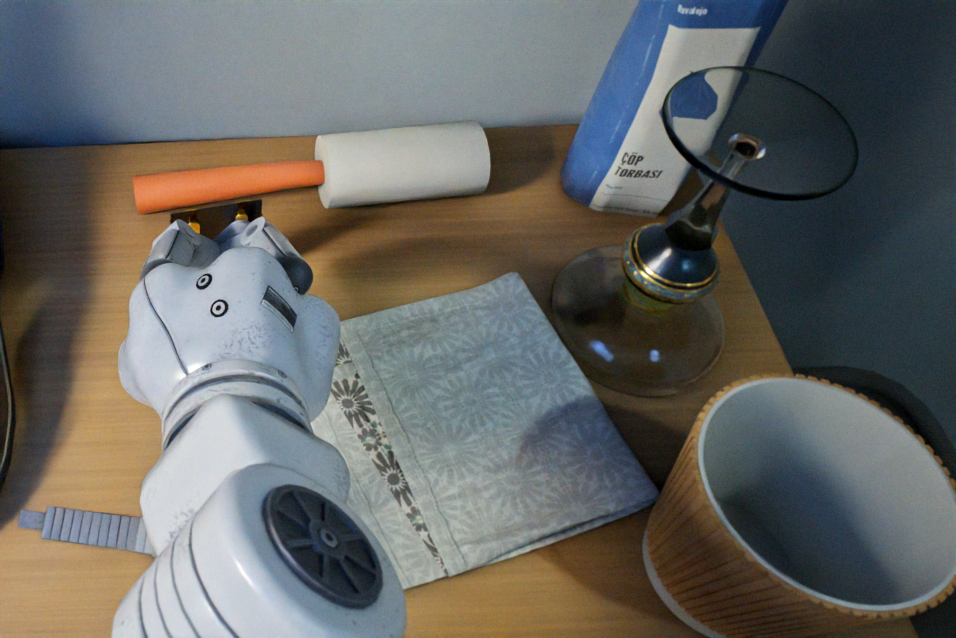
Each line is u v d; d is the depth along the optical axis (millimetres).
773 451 473
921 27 642
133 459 545
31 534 521
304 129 711
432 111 699
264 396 373
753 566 392
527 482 521
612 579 493
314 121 705
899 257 856
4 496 535
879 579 427
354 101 689
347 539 308
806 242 835
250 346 401
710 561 419
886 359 1003
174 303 423
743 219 808
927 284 891
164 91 678
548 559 501
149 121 702
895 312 930
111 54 650
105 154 684
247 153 678
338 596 283
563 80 676
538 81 676
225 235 515
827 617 391
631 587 491
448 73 669
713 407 431
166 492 360
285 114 699
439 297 597
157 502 362
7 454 541
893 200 790
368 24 633
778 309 922
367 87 678
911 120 714
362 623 284
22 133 710
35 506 531
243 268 422
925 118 713
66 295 613
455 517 512
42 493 535
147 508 366
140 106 690
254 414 353
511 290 589
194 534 303
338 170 611
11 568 511
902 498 427
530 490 518
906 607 377
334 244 627
